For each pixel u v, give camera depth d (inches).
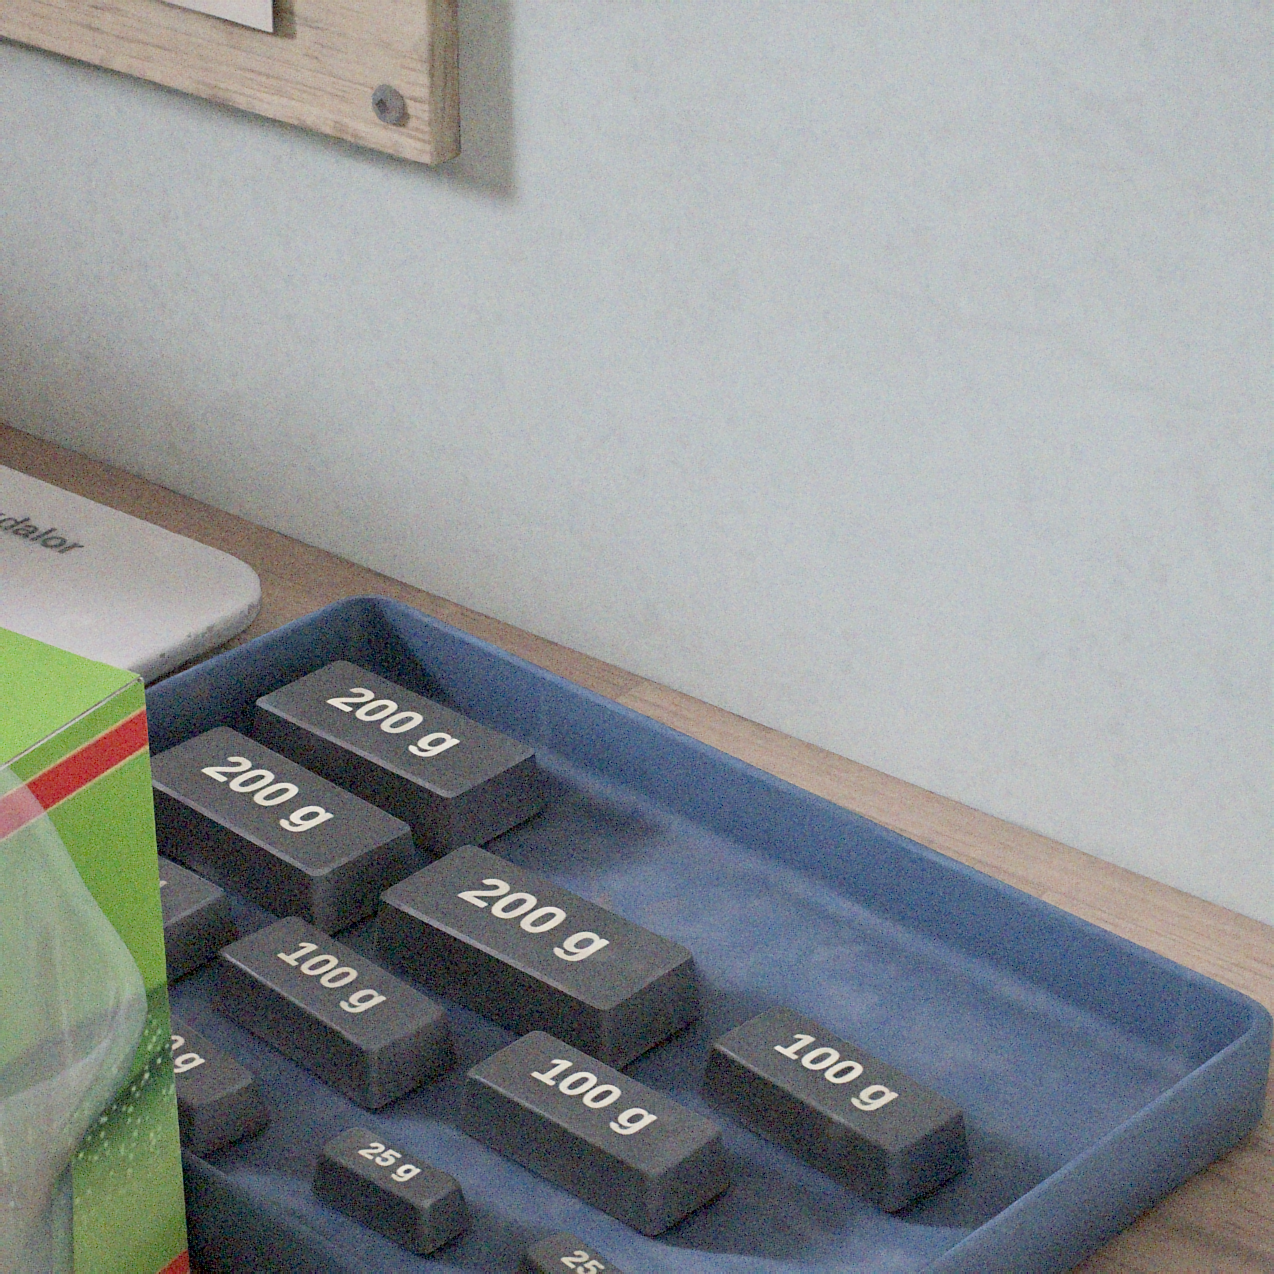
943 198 24.04
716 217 25.46
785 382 25.65
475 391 27.85
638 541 27.30
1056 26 22.88
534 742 26.38
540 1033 22.42
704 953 24.09
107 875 19.22
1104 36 22.67
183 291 29.73
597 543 27.62
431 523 28.81
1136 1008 22.92
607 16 25.40
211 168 28.89
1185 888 25.03
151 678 26.68
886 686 26.17
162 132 29.11
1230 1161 22.17
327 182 28.03
